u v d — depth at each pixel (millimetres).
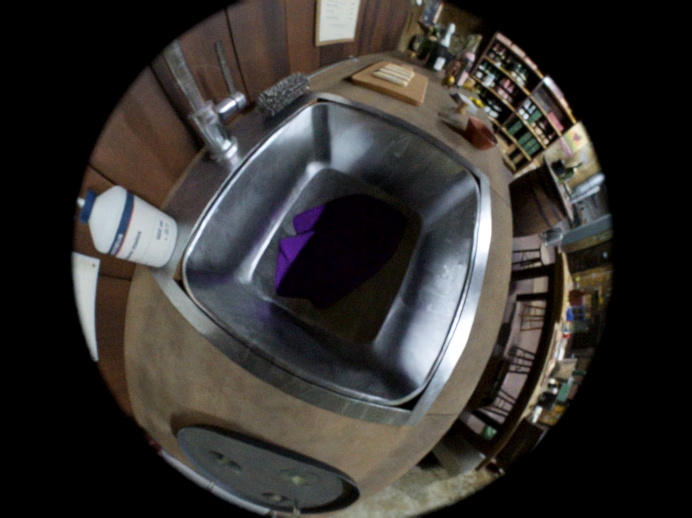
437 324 186
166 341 118
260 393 126
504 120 1114
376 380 181
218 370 125
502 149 1530
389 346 265
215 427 93
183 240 149
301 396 129
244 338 140
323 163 388
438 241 289
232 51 86
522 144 1196
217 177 172
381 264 358
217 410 108
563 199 453
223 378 123
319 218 366
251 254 307
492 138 228
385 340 291
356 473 97
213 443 81
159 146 104
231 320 151
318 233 346
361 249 358
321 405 128
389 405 137
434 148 226
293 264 337
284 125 203
